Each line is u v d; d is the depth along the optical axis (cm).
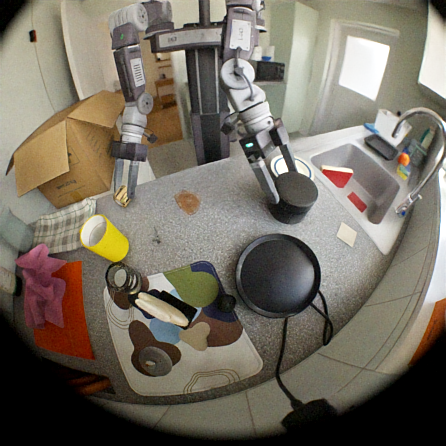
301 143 61.8
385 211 36.6
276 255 28.3
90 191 45.6
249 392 8.0
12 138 22.2
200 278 26.2
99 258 26.4
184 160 198.1
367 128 81.9
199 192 42.8
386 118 68.4
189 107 193.3
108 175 52.1
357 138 69.3
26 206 29.0
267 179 29.2
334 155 64.8
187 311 20.5
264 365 12.9
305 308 19.2
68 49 43.9
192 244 31.8
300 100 211.9
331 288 22.5
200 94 79.2
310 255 27.4
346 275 23.8
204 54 63.4
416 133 77.6
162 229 34.2
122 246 27.1
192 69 68.5
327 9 98.9
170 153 210.3
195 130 95.0
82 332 11.7
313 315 19.1
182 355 14.2
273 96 220.3
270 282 24.3
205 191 43.1
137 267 26.7
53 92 51.5
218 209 38.8
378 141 70.3
